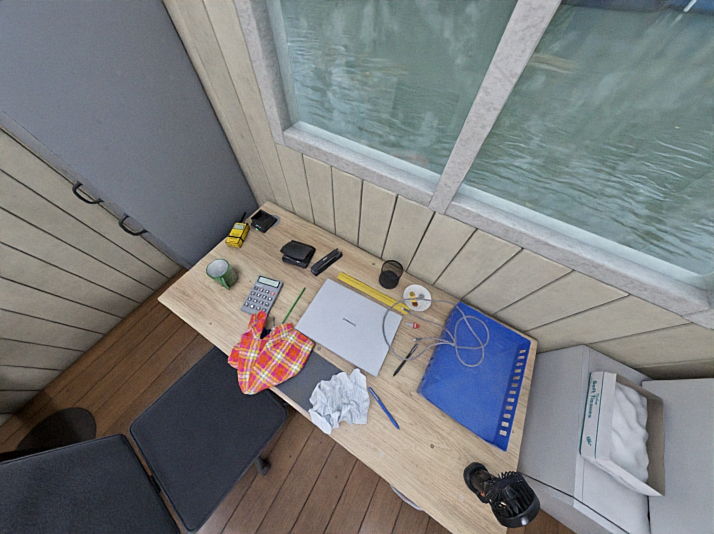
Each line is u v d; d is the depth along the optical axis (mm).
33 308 1128
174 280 1698
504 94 386
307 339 795
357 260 985
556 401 707
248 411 917
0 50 452
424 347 806
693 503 469
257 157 925
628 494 541
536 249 571
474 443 670
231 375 973
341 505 1107
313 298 890
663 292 487
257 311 842
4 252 969
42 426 1225
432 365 773
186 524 760
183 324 1536
